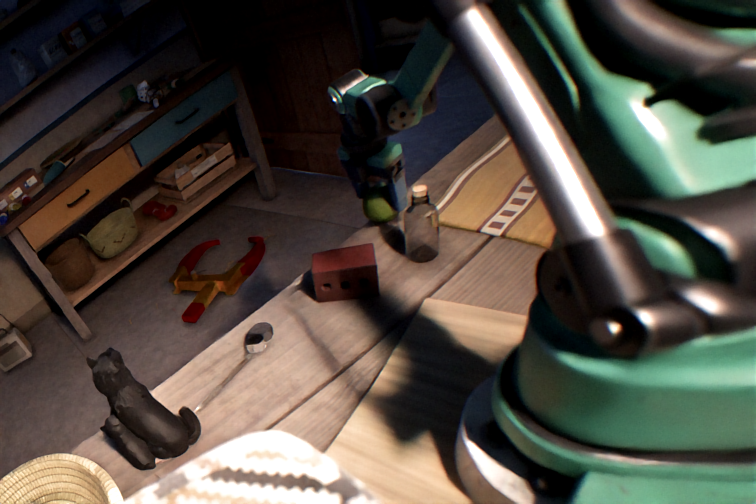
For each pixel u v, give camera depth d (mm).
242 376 486
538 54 131
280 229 1743
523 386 186
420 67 242
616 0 112
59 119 2014
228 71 1553
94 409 1688
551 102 132
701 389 119
